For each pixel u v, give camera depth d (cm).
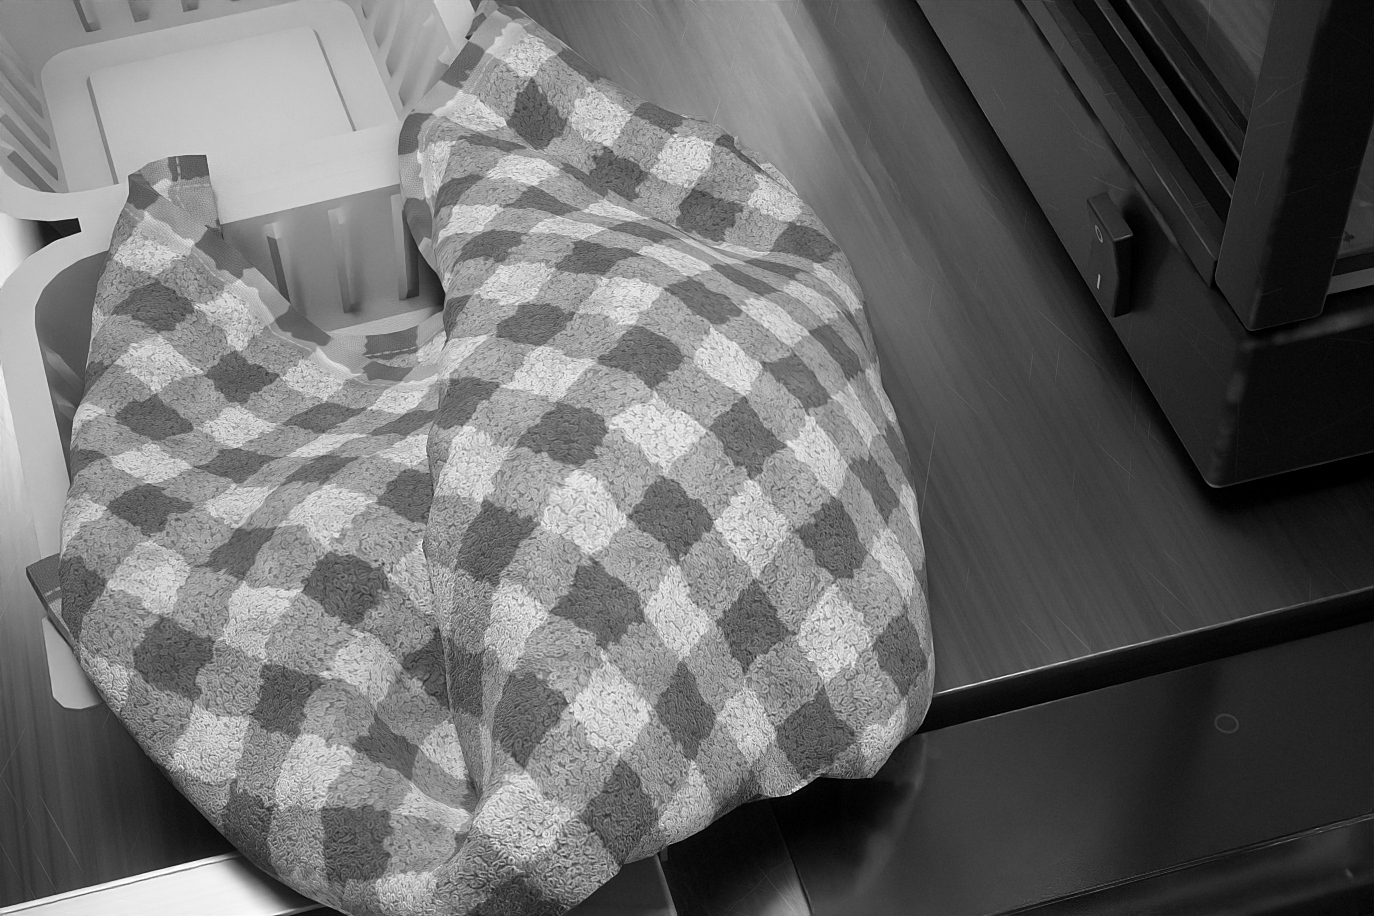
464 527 54.2
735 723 54.4
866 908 56.3
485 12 73.2
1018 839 57.7
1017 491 65.6
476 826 50.4
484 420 55.7
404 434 59.8
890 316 70.6
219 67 78.7
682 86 78.4
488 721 52.7
